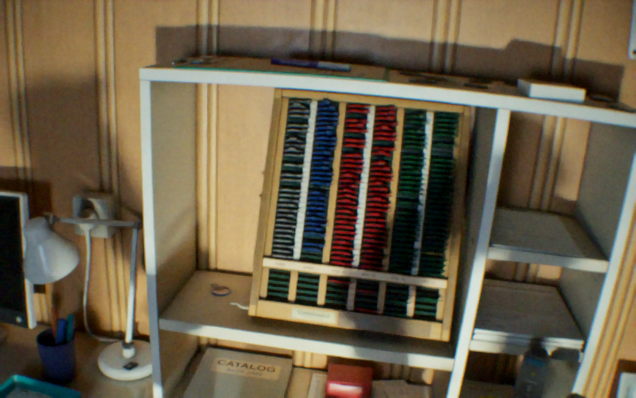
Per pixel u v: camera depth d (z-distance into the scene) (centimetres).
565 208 104.2
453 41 97.9
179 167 106.3
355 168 104.5
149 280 101.3
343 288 104.2
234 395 113.5
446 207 97.4
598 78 94.5
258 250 103.1
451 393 97.4
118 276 129.9
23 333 134.2
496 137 80.7
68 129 119.1
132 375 119.5
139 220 117.3
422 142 98.4
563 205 104.1
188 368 125.4
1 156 124.9
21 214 111.9
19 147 123.1
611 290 85.0
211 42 106.7
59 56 113.5
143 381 120.1
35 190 126.2
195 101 111.6
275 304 102.4
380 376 125.5
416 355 96.3
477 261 88.0
